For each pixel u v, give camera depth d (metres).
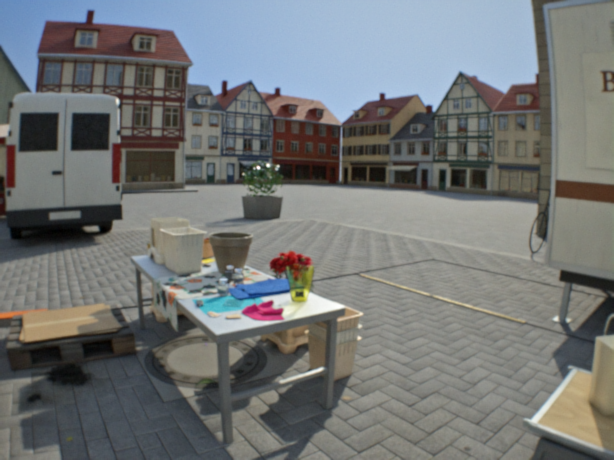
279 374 2.110
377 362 2.254
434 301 3.439
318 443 1.487
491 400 1.738
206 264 2.357
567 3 2.279
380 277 4.296
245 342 2.519
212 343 2.477
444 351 2.372
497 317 2.953
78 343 2.005
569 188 2.552
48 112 5.202
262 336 2.552
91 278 3.825
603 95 2.207
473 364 2.160
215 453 1.389
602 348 1.034
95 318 2.305
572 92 2.426
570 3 2.257
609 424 0.917
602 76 2.184
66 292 3.292
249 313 1.568
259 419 1.656
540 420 1.026
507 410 1.634
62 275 3.863
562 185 2.601
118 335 2.144
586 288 3.677
